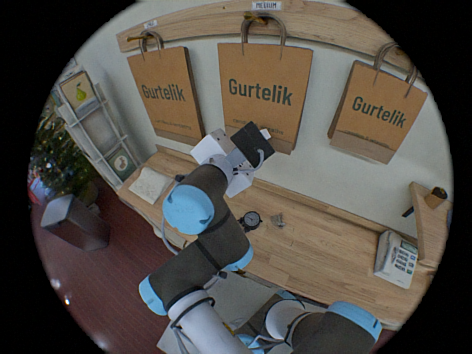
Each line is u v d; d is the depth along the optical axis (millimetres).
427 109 239
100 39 473
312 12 224
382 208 527
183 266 204
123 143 816
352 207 606
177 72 454
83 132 599
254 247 609
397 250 468
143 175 837
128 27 401
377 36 196
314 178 600
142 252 1453
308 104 412
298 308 275
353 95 298
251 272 553
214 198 208
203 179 212
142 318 1075
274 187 729
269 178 722
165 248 1487
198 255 214
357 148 383
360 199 556
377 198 510
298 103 380
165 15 328
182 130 666
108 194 1904
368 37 208
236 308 466
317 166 553
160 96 568
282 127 454
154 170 851
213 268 216
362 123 331
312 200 674
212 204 198
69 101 467
